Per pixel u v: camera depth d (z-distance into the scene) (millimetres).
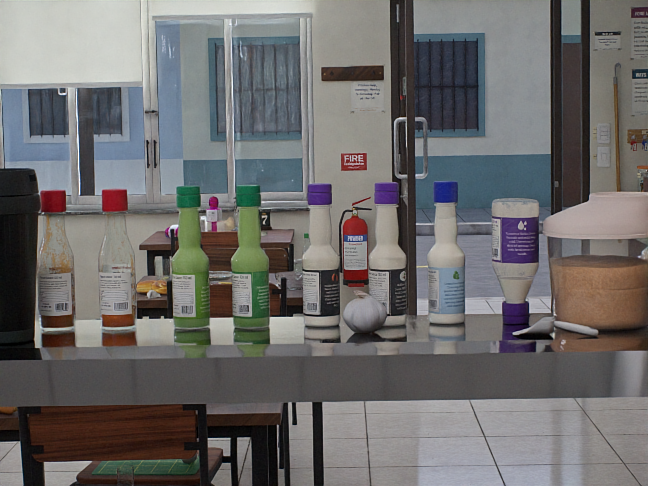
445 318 1816
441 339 1712
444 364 1657
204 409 3552
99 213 8733
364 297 1763
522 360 1658
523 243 1789
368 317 1746
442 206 1814
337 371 1656
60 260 1811
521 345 1682
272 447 4390
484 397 1639
